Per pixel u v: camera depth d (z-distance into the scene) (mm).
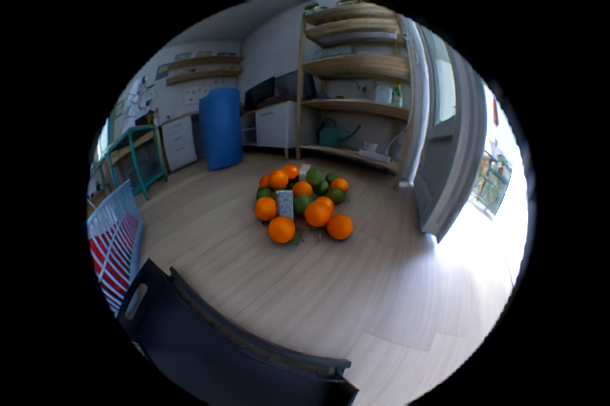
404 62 179
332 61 404
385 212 423
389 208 447
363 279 226
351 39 267
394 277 220
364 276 232
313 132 1023
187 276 186
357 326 147
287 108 705
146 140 464
